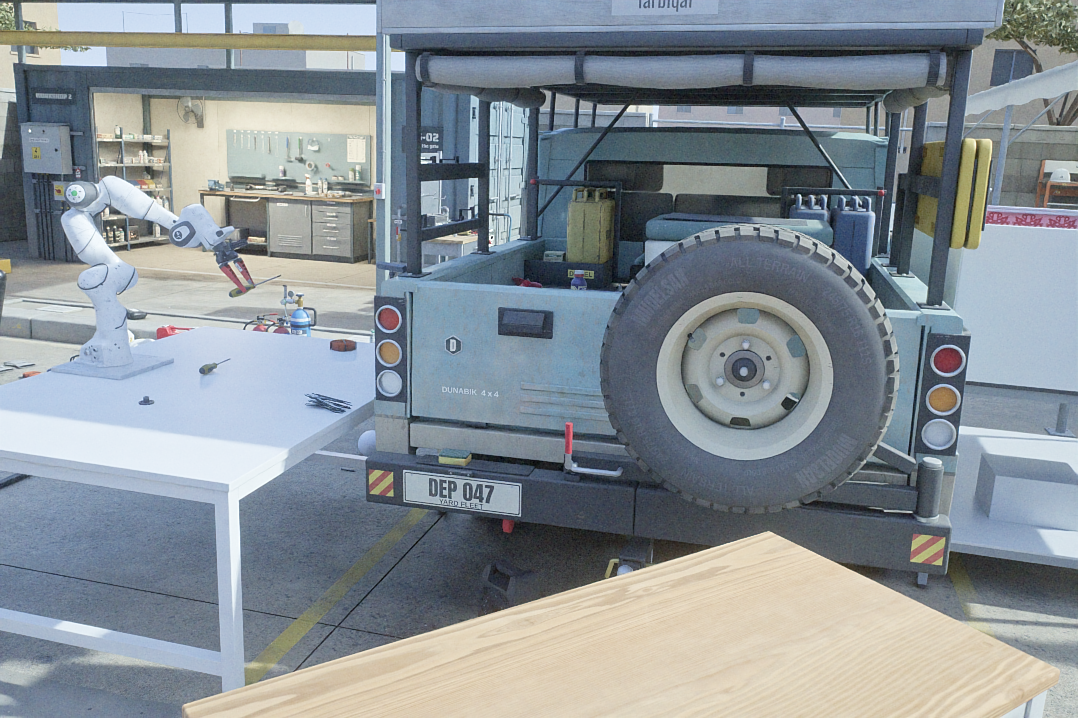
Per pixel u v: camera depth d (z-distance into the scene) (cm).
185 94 1081.8
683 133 428.3
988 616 351.2
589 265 407.9
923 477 254.3
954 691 141.6
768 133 419.7
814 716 133.7
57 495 428.0
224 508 248.6
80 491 433.8
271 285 1049.5
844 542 262.4
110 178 348.5
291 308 915.3
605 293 278.9
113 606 330.9
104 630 273.8
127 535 389.1
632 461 275.1
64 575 352.2
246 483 255.4
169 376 349.3
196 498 250.3
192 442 276.4
